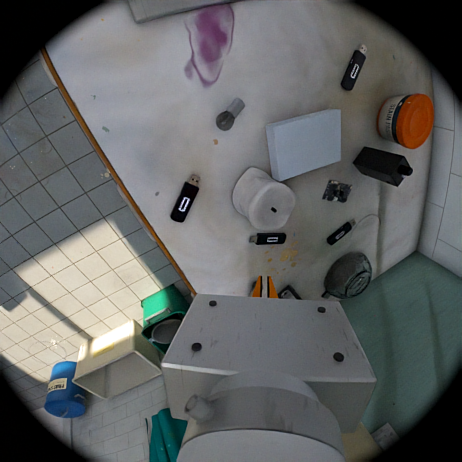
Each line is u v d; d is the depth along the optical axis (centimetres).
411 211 55.0
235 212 37.7
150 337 137.3
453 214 49.4
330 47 29.7
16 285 116.3
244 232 40.2
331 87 32.8
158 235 35.1
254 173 34.1
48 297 126.7
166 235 35.5
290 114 32.9
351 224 47.9
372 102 36.3
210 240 38.6
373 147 41.0
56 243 114.7
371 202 47.9
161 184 31.6
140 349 140.2
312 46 29.0
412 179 49.4
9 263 109.7
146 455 114.0
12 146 87.5
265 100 30.7
